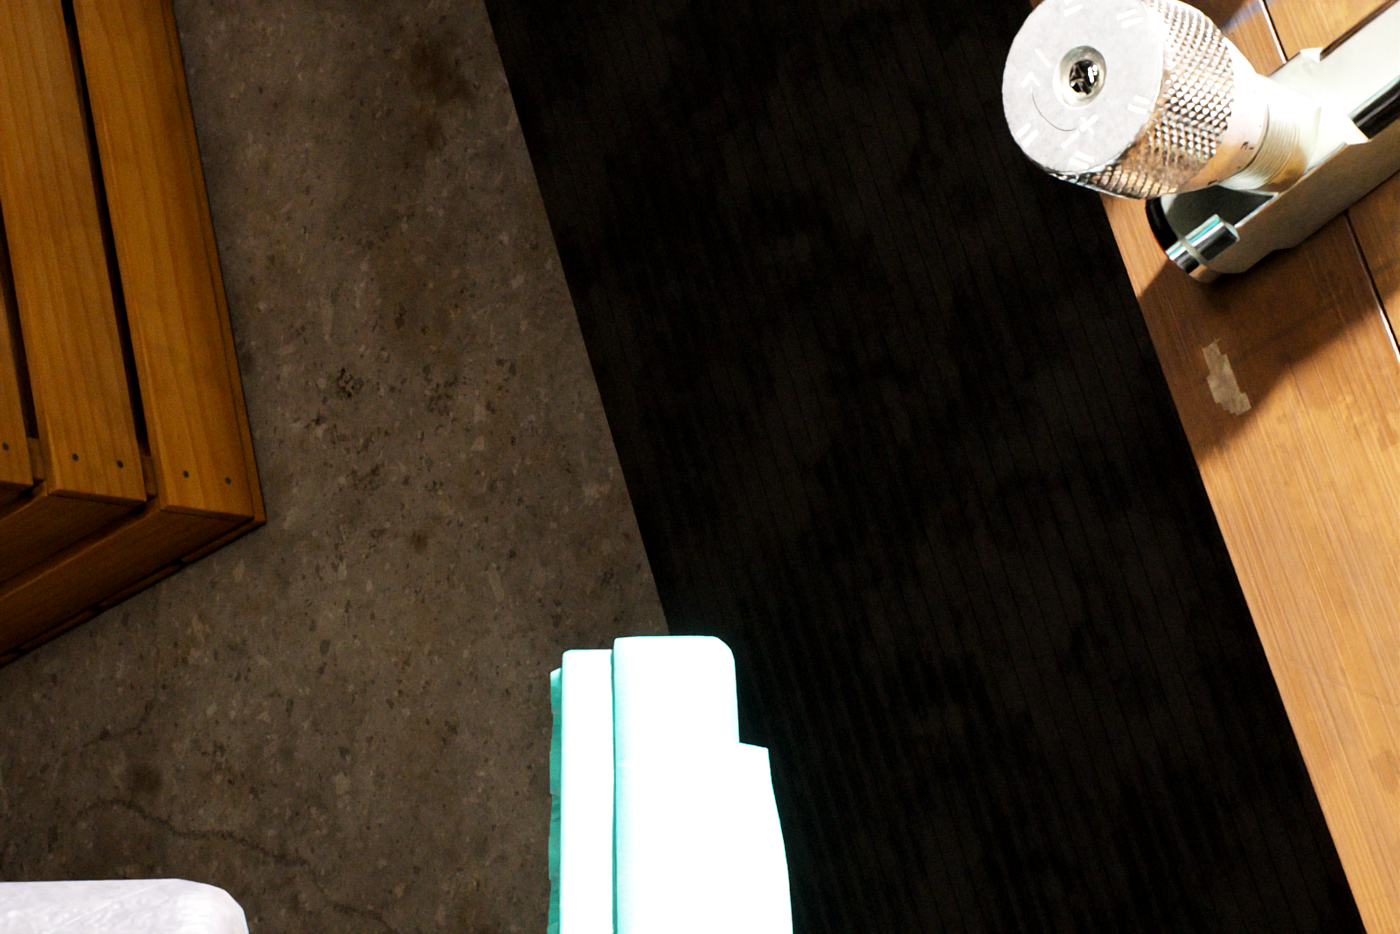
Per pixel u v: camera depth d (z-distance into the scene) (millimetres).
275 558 2123
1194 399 670
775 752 1862
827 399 1866
